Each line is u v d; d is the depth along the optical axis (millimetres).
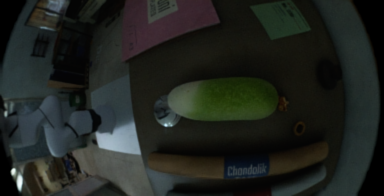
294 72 185
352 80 80
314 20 141
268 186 185
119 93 531
